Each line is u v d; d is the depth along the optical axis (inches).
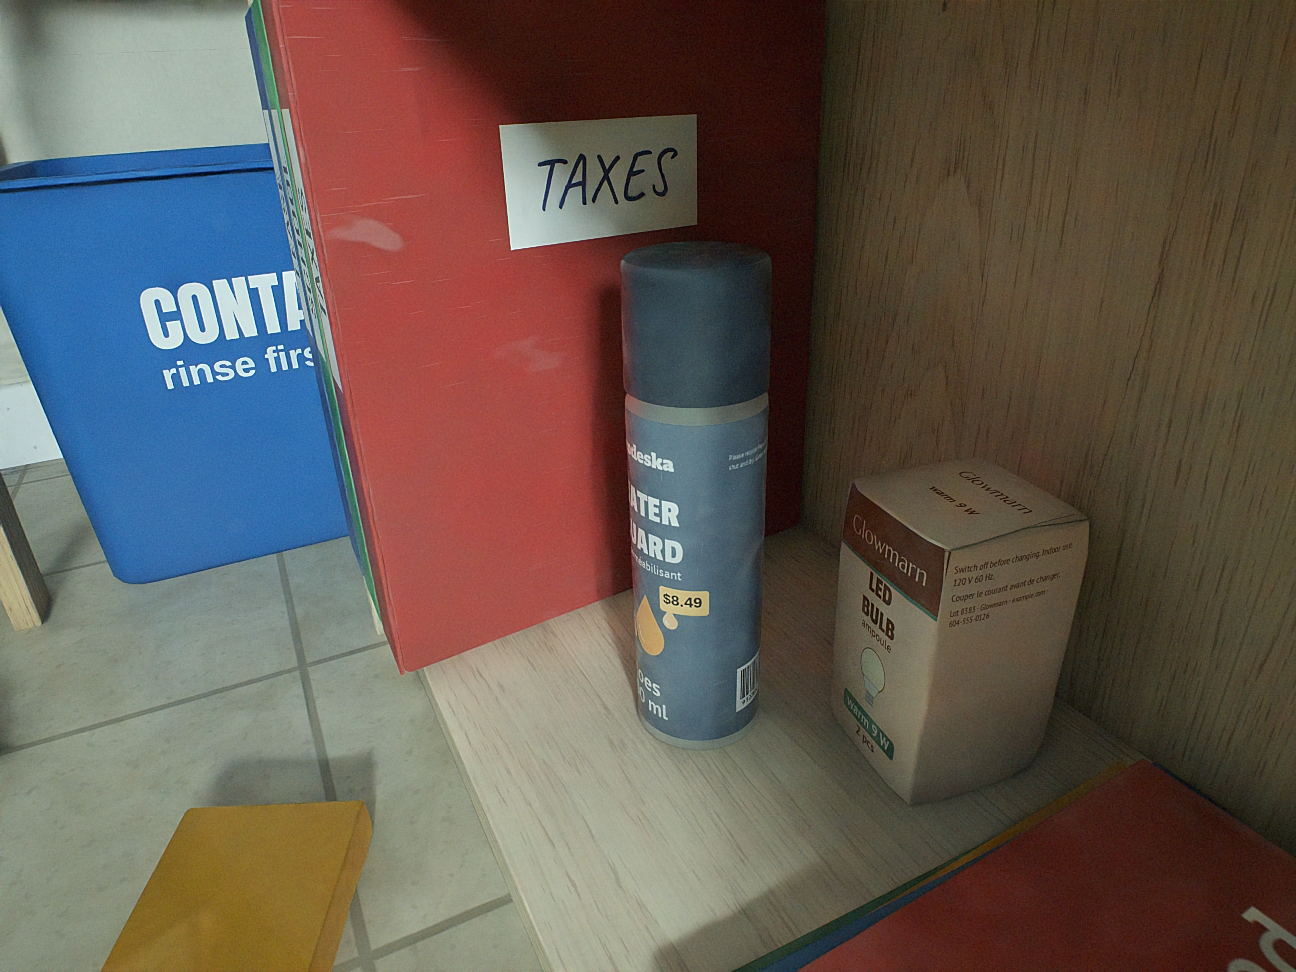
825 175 17.08
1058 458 13.51
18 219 19.79
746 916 10.90
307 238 13.30
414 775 17.56
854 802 12.59
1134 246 11.55
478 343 14.28
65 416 22.13
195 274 22.06
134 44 30.94
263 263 22.72
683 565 12.24
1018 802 12.44
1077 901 10.18
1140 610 12.74
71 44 30.08
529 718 14.57
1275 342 10.18
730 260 10.60
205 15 31.61
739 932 10.69
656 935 10.69
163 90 31.90
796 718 14.33
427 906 14.65
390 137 12.33
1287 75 9.40
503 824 12.44
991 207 13.58
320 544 26.95
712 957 10.39
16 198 19.61
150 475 23.61
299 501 25.95
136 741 18.72
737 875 11.48
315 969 12.82
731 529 12.05
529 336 14.77
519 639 16.70
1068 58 11.78
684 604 12.53
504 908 14.57
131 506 23.72
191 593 24.46
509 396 14.96
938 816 12.27
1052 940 9.72
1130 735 13.39
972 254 14.16
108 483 23.20
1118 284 11.90
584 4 13.23
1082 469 13.14
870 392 17.35
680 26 14.28
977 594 10.90
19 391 33.16
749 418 11.47
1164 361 11.54
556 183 14.04
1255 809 11.71
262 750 18.37
